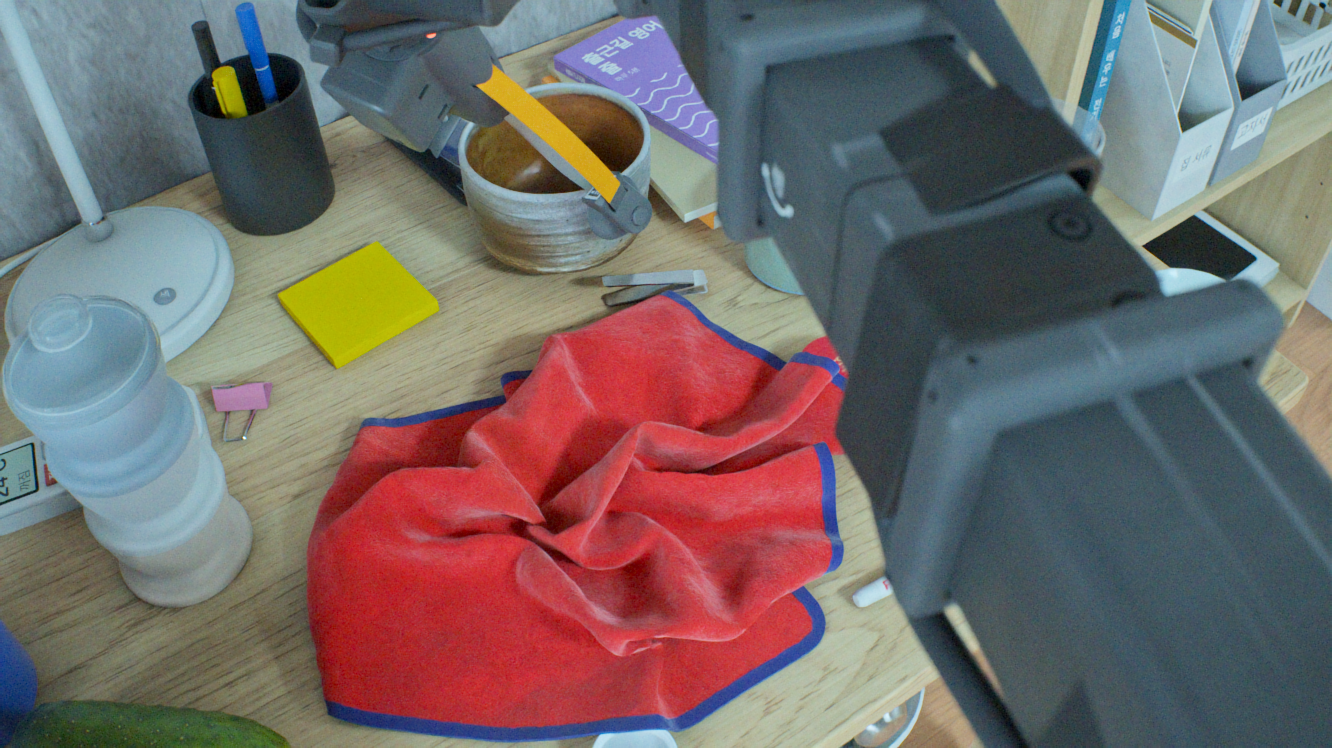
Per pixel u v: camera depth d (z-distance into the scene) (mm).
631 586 576
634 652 543
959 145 201
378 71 490
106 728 480
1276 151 1247
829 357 668
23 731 480
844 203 200
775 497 602
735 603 554
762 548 585
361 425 647
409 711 536
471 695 541
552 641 562
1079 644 147
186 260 735
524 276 744
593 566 575
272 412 668
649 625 533
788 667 553
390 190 808
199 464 564
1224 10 1096
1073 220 190
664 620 537
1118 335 161
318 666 547
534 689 544
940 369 159
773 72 224
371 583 572
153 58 769
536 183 782
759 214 252
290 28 819
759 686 546
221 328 717
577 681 545
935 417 162
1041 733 161
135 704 498
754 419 637
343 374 688
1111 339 160
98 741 476
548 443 626
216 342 708
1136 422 158
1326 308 1717
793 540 587
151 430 508
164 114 801
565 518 602
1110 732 143
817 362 650
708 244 763
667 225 776
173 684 547
